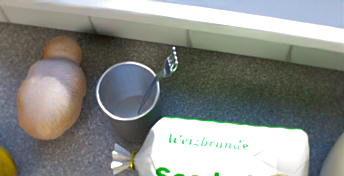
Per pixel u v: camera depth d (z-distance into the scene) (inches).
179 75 34.80
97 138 33.53
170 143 27.99
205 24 29.90
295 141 27.78
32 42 36.30
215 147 27.82
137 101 34.09
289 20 29.56
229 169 27.39
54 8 31.33
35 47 36.14
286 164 27.28
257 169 27.29
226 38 33.33
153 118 31.00
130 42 35.87
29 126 31.28
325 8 29.74
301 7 29.83
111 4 30.53
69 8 31.03
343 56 32.43
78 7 30.75
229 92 34.19
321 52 32.55
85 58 35.62
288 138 27.98
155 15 30.15
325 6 29.78
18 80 35.30
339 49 29.44
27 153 33.40
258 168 27.29
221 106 33.88
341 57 32.58
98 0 30.68
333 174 26.77
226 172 27.36
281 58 34.32
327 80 34.13
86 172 32.76
